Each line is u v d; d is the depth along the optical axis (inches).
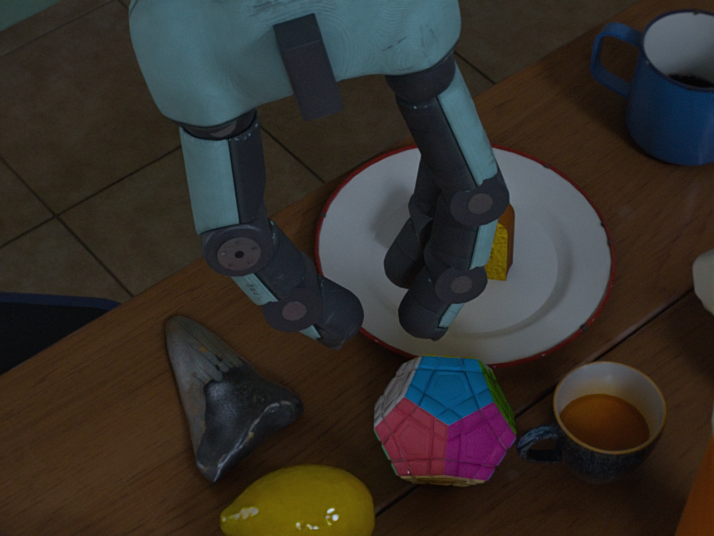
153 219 83.19
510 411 37.76
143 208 83.63
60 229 82.58
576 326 40.57
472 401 36.39
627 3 94.78
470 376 36.81
